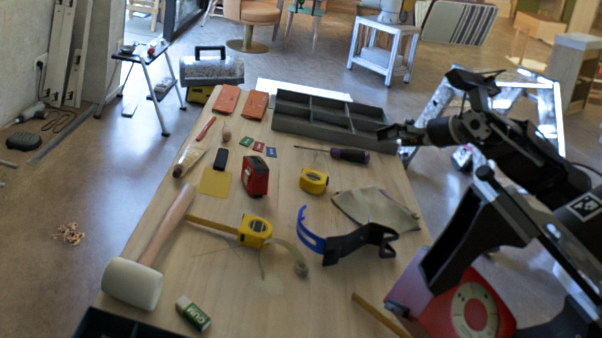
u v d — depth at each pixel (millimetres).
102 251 1763
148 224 870
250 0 4909
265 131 1299
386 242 832
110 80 2757
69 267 1671
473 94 792
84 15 2952
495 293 341
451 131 796
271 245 848
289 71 4097
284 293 740
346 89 3793
